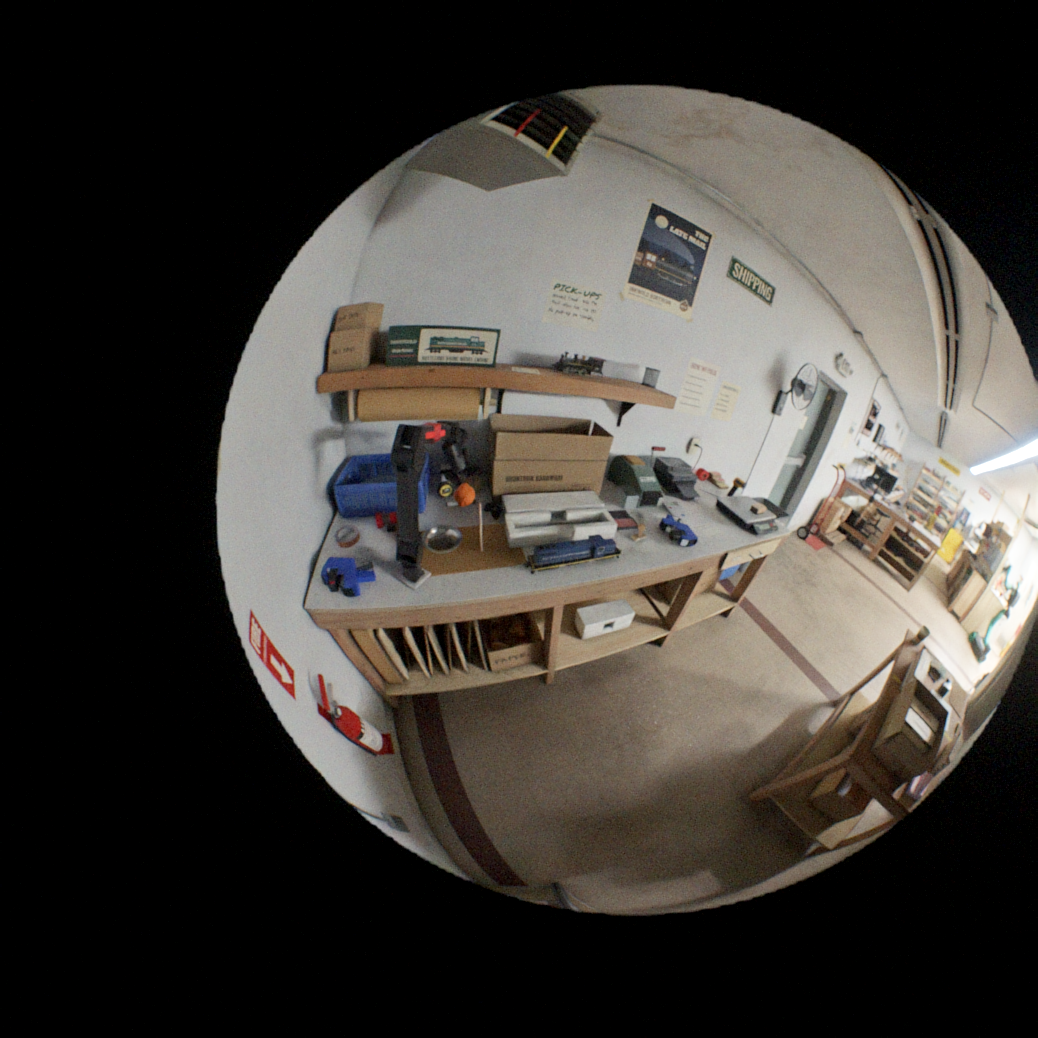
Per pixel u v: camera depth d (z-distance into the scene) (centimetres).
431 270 74.0
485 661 111.5
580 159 66.2
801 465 346.1
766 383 204.0
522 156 32.1
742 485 183.4
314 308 34.5
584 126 30.9
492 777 80.6
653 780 99.2
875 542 454.5
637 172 80.4
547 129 24.9
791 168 49.1
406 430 61.8
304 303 26.7
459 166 28.5
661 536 131.5
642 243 108.4
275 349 21.3
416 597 67.6
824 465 343.5
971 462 377.7
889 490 364.7
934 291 65.2
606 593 105.8
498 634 128.0
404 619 65.9
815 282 164.0
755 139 37.0
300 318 28.6
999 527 248.5
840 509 379.5
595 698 136.6
